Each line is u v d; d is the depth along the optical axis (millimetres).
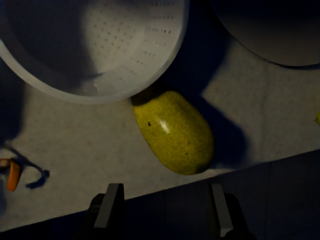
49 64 245
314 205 1908
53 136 267
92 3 245
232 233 122
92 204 150
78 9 242
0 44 183
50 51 243
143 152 305
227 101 326
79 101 210
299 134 381
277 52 307
